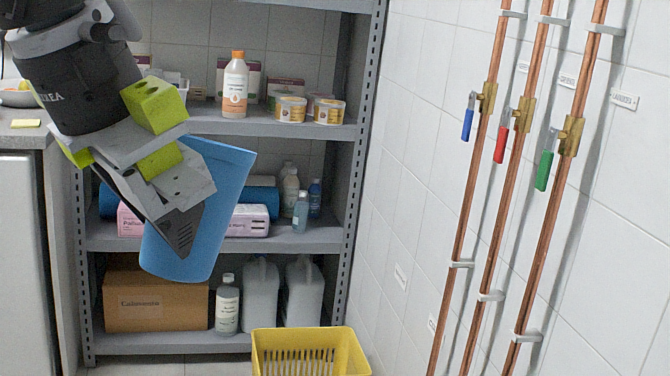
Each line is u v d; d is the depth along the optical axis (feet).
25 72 0.955
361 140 6.376
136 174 0.964
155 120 0.958
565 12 3.039
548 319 3.178
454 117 4.391
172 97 0.961
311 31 7.134
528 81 3.112
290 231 6.960
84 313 6.370
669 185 2.348
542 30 2.997
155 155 0.984
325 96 6.667
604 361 2.716
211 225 1.291
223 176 1.269
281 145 7.631
